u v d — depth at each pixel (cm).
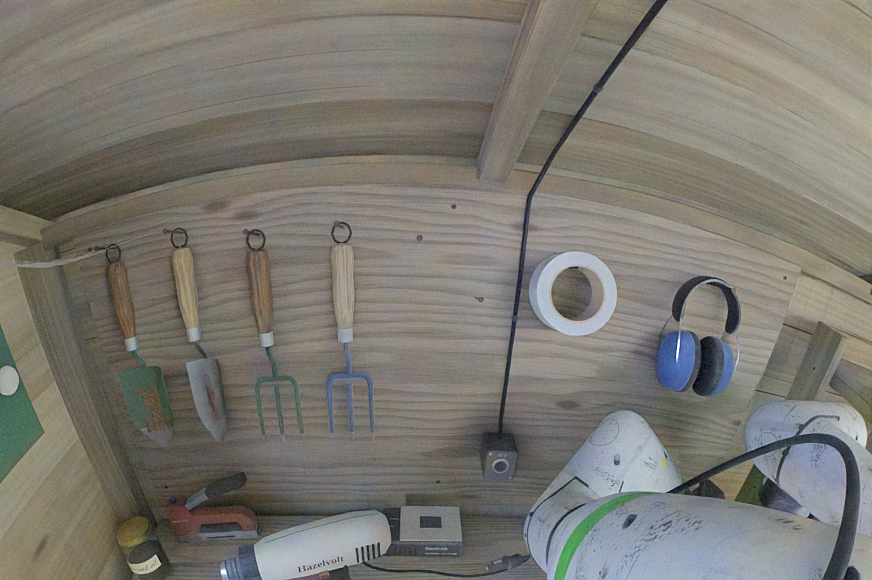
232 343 62.9
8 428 39.6
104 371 67.7
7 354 37.0
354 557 56.3
